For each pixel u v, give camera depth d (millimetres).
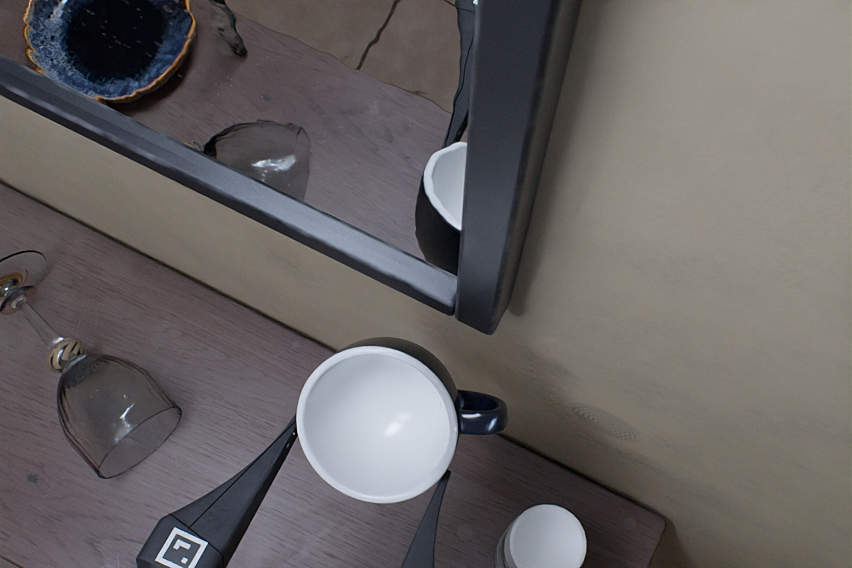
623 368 582
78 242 951
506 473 894
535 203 438
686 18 281
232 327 929
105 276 943
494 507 886
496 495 889
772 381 490
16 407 910
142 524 882
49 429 904
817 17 256
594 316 528
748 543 834
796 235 357
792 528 722
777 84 287
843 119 287
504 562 764
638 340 529
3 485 891
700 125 324
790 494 648
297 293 806
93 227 967
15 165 884
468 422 559
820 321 408
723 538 863
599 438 757
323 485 891
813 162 313
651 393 599
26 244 951
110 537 879
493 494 889
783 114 298
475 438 902
